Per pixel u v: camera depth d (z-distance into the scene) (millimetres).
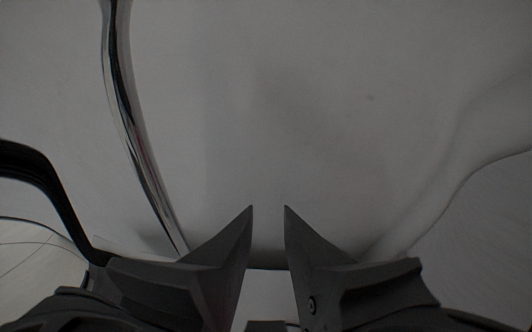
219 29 173
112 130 259
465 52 141
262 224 402
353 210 360
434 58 154
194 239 474
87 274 260
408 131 236
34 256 903
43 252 920
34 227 1022
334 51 181
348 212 365
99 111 237
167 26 169
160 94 222
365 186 313
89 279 259
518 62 149
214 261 70
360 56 181
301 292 79
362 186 313
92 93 216
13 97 209
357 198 335
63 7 133
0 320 751
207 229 432
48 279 830
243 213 110
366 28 160
